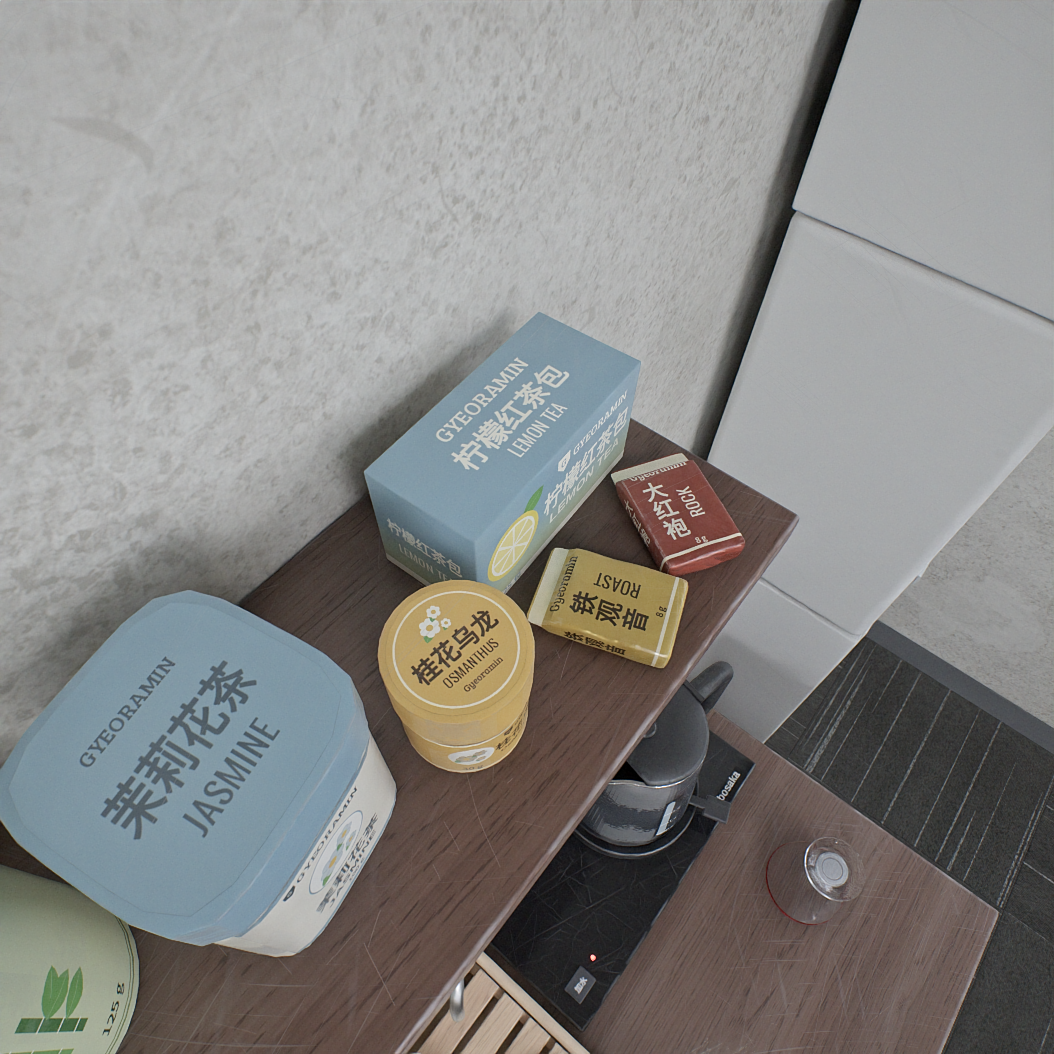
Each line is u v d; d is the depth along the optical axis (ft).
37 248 0.680
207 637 0.790
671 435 2.886
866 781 5.283
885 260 2.073
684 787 2.407
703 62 1.479
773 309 2.419
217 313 0.884
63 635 0.967
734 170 1.920
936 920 2.750
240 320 0.917
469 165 1.096
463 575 1.106
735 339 2.862
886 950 2.694
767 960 2.678
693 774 2.376
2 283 0.672
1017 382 2.043
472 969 2.550
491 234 1.234
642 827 2.619
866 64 1.777
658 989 2.627
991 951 4.664
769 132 1.968
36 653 0.946
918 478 2.475
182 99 0.711
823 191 2.055
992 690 5.399
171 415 0.913
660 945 2.707
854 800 5.207
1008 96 1.632
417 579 1.249
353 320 1.082
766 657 3.819
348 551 1.286
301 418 1.110
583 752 1.089
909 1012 2.583
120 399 0.842
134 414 0.868
